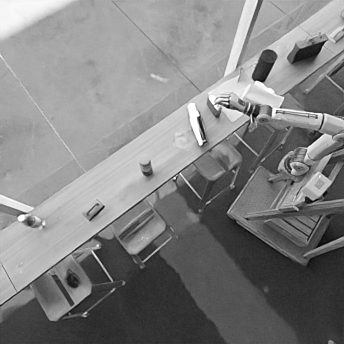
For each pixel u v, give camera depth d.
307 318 2.319
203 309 2.355
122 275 2.456
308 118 1.278
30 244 1.514
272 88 1.802
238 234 2.549
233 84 1.817
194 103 1.779
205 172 1.951
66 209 1.572
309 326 2.301
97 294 2.410
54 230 1.535
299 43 1.742
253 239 2.532
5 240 1.524
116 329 2.320
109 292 2.186
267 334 2.286
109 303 2.385
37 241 1.518
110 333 2.311
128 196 1.589
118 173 1.635
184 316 2.341
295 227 2.245
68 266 1.770
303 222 2.248
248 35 1.662
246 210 2.446
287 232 2.242
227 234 2.550
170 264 2.476
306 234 2.220
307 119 1.280
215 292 2.396
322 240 2.516
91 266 2.486
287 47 1.906
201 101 1.782
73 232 1.530
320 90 3.026
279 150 2.808
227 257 2.486
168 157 1.662
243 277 2.430
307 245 2.340
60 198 1.594
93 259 2.505
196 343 2.275
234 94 1.334
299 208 1.623
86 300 2.396
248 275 2.434
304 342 2.267
